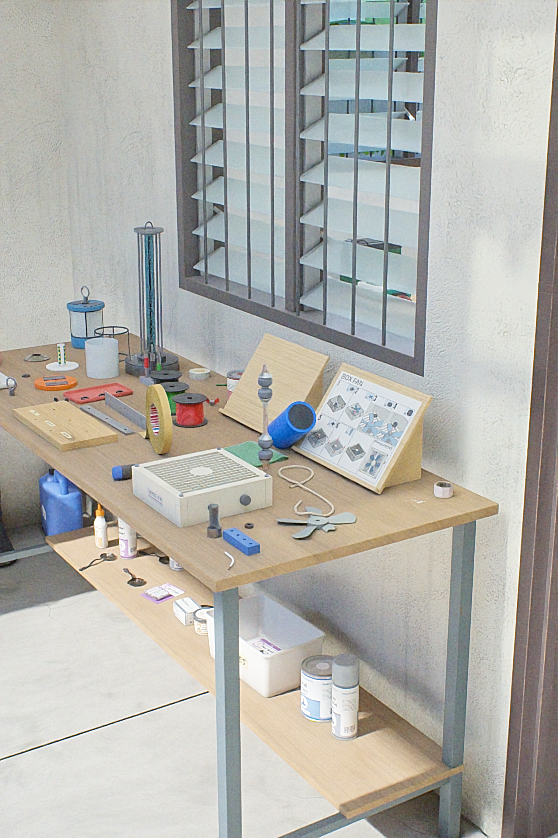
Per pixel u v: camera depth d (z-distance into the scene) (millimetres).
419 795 2911
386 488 2569
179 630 3304
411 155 5074
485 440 2532
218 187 3485
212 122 3367
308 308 3151
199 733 3173
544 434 2383
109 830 2786
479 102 2372
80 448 2823
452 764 2674
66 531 4301
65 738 3160
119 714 3263
